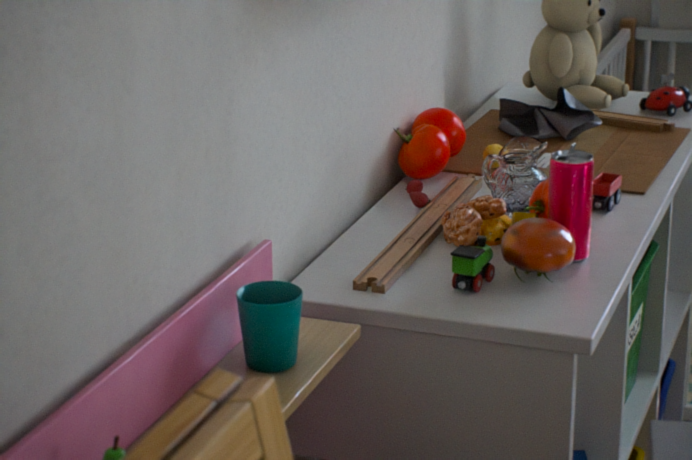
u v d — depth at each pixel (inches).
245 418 38.48
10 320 49.60
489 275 71.06
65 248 52.47
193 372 61.36
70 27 51.14
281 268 72.03
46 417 52.52
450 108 96.87
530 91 105.32
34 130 49.70
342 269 73.08
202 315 61.58
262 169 68.45
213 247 64.29
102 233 54.88
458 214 75.81
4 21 47.32
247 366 63.10
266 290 63.65
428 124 86.39
